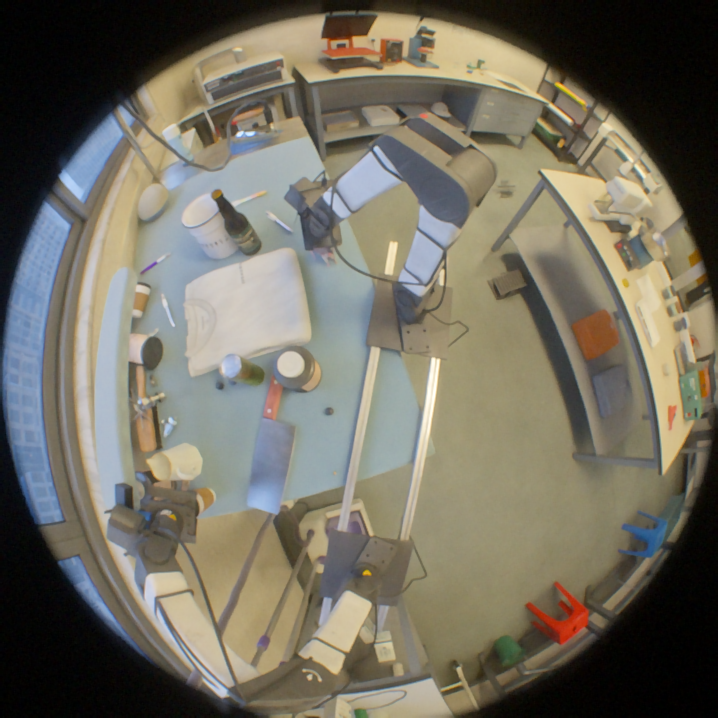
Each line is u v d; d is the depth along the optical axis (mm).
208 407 587
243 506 543
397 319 601
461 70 1195
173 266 665
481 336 1543
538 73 1115
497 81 1189
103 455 353
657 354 727
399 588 483
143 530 261
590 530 1278
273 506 535
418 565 1284
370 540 499
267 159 752
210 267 660
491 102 1363
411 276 425
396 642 1001
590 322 1208
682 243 2046
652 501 1271
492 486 1372
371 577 421
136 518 268
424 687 425
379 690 427
